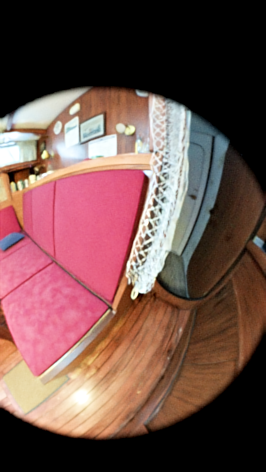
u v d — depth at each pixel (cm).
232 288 32.2
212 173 55.0
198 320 55.1
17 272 67.7
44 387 36.5
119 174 27.9
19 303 48.5
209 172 58.4
